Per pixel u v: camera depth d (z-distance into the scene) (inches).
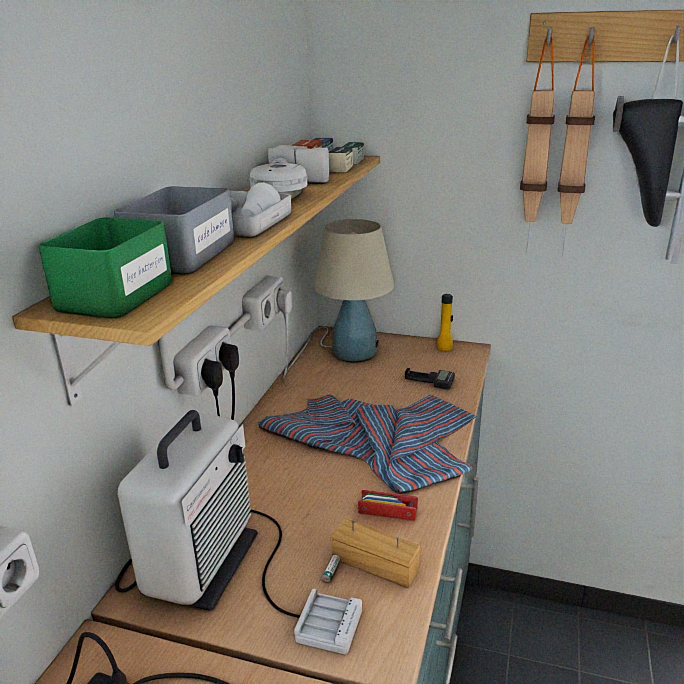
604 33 55.81
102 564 40.73
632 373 68.57
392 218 68.97
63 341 34.80
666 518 74.66
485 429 76.58
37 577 32.83
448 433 56.23
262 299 56.27
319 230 71.96
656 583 78.80
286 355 62.06
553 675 74.72
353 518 47.00
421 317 72.86
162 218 34.66
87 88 34.73
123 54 37.28
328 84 65.00
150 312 31.36
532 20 56.95
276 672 35.99
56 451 35.51
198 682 35.54
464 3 58.53
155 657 37.00
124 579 42.26
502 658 76.85
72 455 36.83
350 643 37.21
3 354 31.16
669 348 66.33
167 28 41.14
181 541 36.90
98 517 39.80
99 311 30.64
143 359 42.62
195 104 45.34
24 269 31.86
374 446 53.57
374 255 62.97
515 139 62.14
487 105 61.58
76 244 32.73
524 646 78.26
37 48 31.10
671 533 75.30
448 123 63.28
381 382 64.54
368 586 41.33
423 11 59.76
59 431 35.57
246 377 58.74
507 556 83.59
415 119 64.01
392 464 51.97
